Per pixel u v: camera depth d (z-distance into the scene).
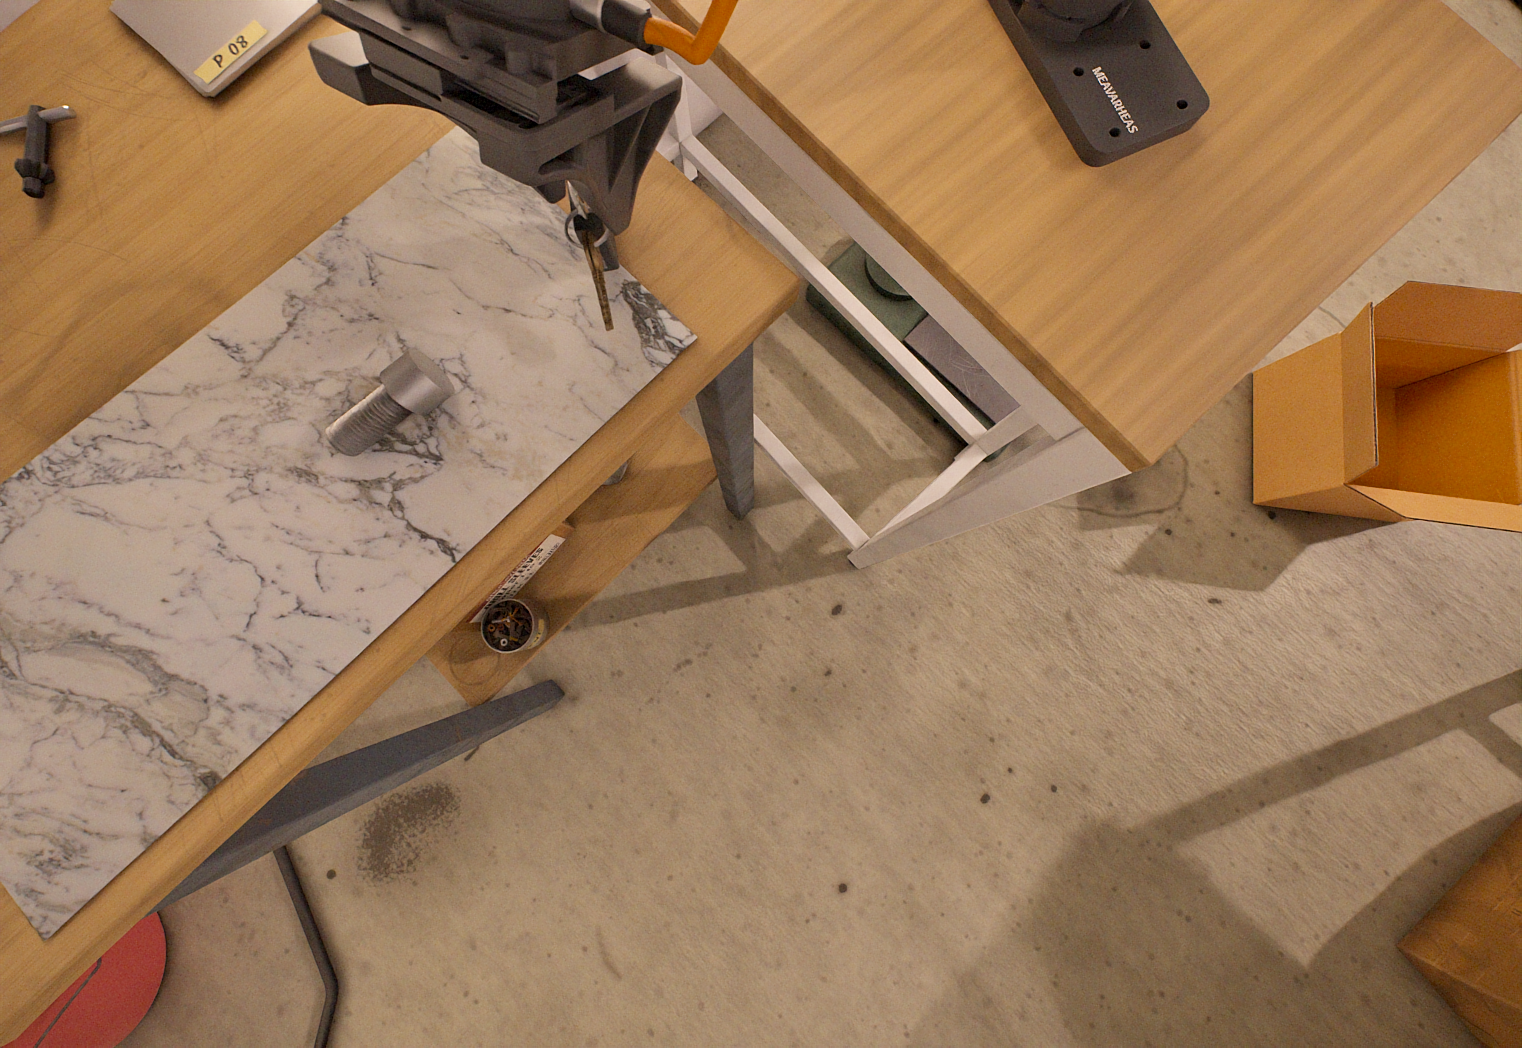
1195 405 0.286
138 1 0.360
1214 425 1.160
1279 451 1.087
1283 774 1.054
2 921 0.283
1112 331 0.293
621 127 0.240
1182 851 1.032
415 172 0.347
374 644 0.304
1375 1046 0.986
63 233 0.341
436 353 0.329
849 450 1.148
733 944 1.004
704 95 1.188
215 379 0.325
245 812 0.301
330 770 0.500
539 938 1.004
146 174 0.348
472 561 0.311
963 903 1.016
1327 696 1.076
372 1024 0.983
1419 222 1.234
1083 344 0.291
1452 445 1.058
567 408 0.324
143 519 0.312
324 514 0.313
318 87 0.358
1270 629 1.095
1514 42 1.308
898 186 0.305
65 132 0.352
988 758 1.056
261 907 1.011
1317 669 1.084
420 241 0.340
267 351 0.328
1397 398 1.158
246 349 0.328
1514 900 0.948
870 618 1.095
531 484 0.317
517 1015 0.985
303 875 1.019
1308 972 1.003
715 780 1.047
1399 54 0.319
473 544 0.311
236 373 0.326
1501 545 1.124
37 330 0.331
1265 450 1.117
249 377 0.326
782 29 0.321
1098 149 0.298
